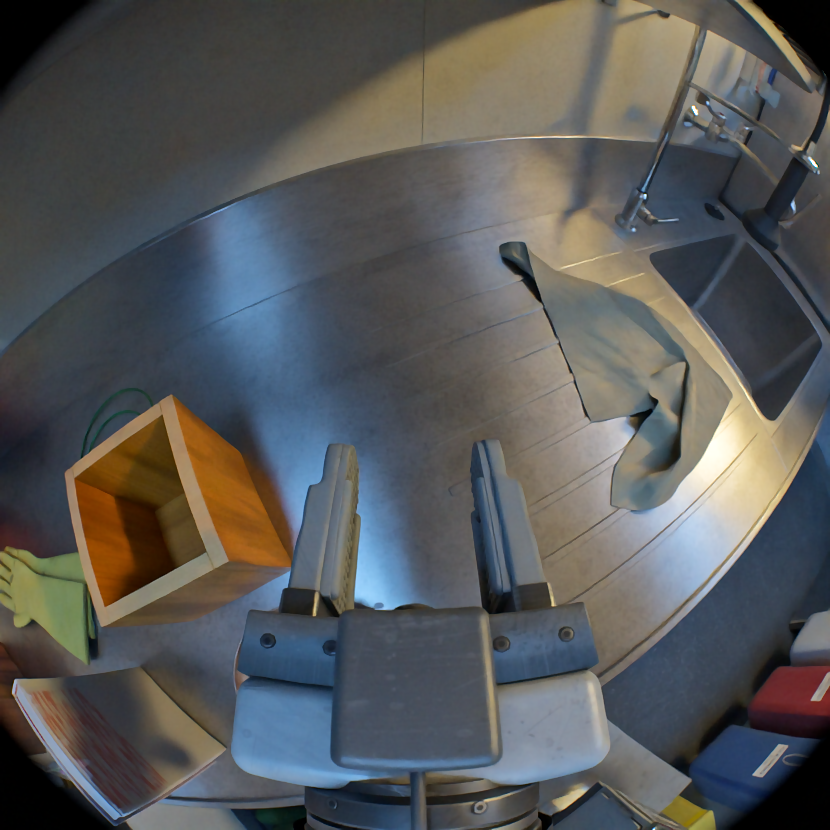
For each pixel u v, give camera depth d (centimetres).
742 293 69.7
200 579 19.6
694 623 99.8
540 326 45.0
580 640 7.7
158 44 13.7
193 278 37.6
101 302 31.8
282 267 43.6
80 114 14.3
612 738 36.1
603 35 26.2
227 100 23.0
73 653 23.2
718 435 38.6
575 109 38.3
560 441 38.4
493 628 8.3
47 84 8.6
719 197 70.2
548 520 34.7
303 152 32.4
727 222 63.6
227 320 45.3
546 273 47.1
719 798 30.8
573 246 52.4
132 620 18.8
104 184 22.3
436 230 50.0
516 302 46.6
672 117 34.2
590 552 33.1
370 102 30.1
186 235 32.4
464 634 6.4
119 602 17.5
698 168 56.0
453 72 29.4
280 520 34.5
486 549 11.6
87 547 19.0
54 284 26.2
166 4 10.2
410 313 45.2
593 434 38.7
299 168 33.9
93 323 33.1
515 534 11.6
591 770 33.5
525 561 10.8
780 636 87.8
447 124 36.0
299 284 47.5
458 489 35.9
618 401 40.1
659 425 37.2
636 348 42.6
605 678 26.5
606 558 32.8
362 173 36.8
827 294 48.2
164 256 32.8
